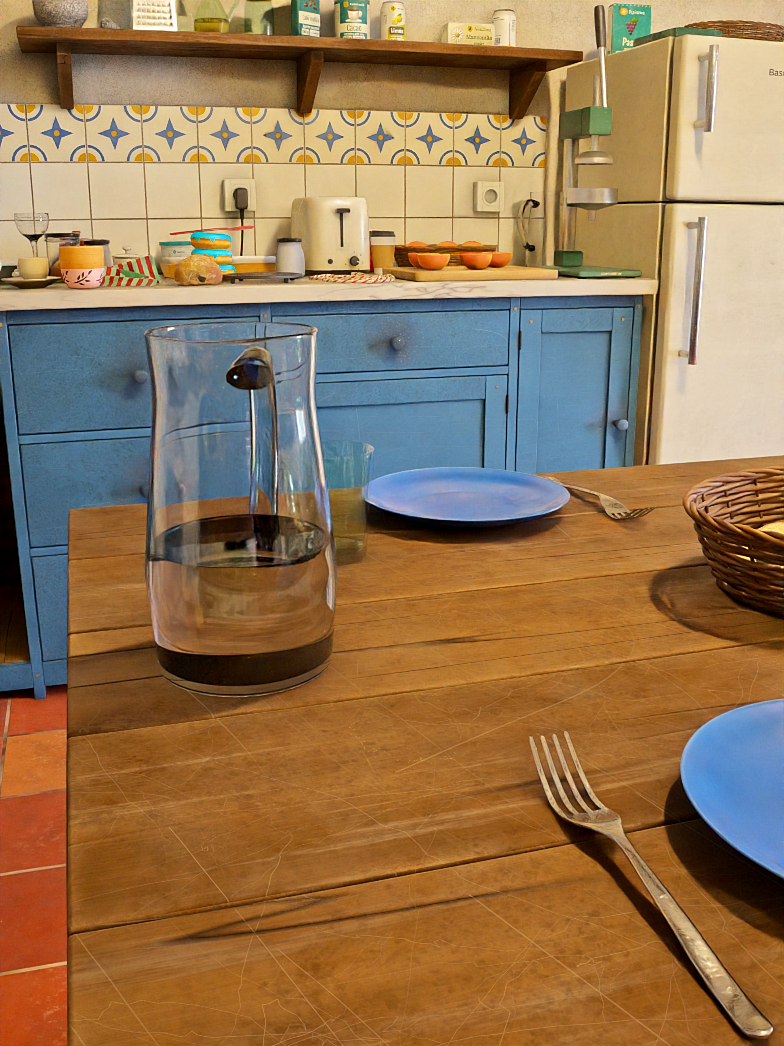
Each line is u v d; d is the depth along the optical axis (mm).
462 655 664
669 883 433
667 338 2437
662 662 652
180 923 408
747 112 2337
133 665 649
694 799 461
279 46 2406
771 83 2335
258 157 2660
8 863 1694
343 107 2697
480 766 529
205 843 462
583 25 2824
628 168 2528
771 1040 346
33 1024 1345
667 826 474
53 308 2051
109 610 741
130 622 719
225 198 2633
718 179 2362
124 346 2134
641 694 608
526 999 368
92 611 739
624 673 637
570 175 2564
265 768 527
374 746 549
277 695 608
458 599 762
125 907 418
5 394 2090
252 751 544
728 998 362
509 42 2682
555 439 2493
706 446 2549
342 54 2529
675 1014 359
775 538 682
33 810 1850
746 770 504
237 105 2619
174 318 2149
